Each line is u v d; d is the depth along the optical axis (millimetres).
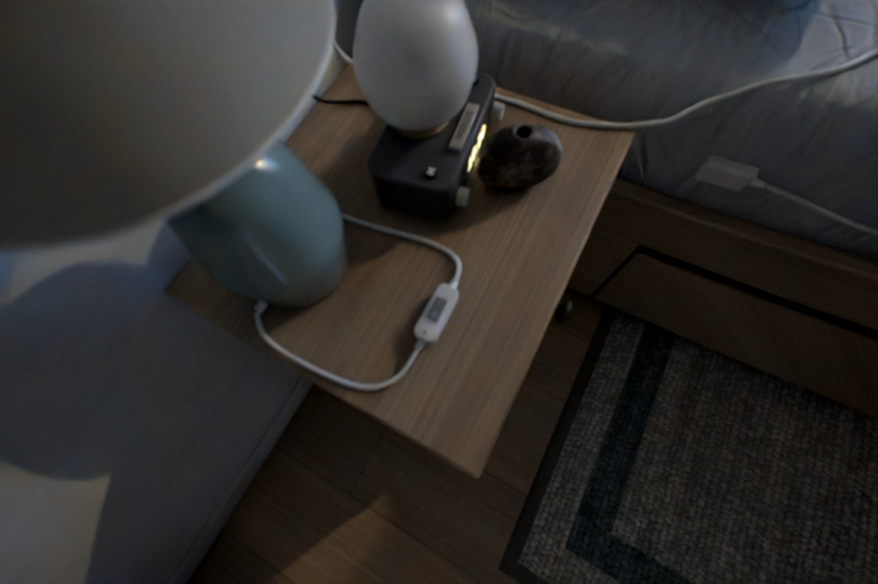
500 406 332
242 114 136
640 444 785
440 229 401
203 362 530
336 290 384
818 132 407
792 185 461
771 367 757
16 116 104
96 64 104
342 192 428
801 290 548
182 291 397
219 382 582
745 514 732
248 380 653
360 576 743
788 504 734
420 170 359
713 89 421
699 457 770
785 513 729
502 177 376
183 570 725
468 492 781
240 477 764
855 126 393
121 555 563
